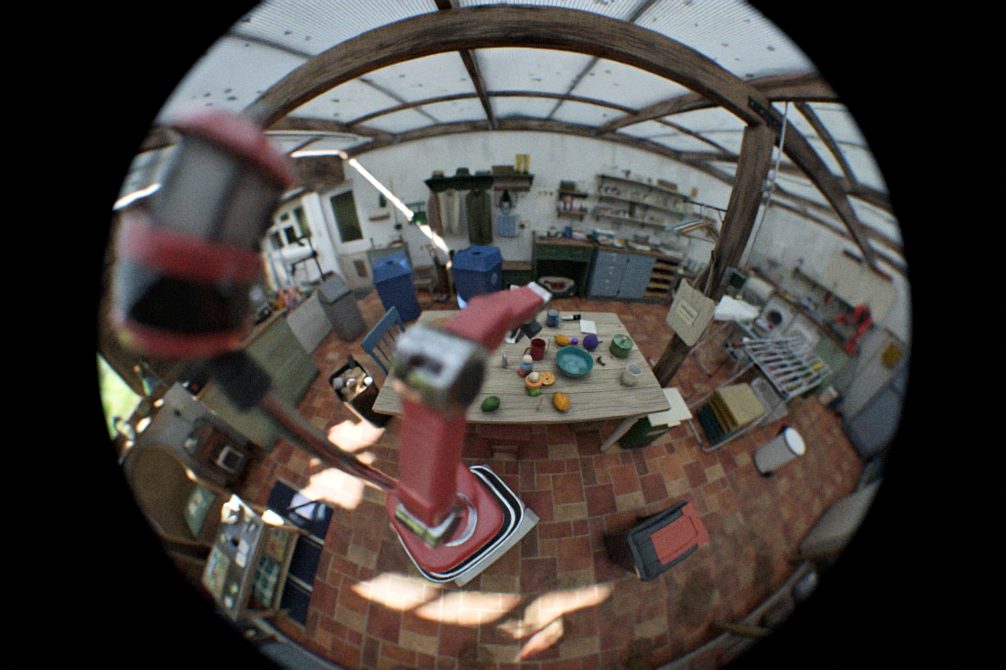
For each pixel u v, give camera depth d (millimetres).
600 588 582
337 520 823
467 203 2556
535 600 574
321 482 1005
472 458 1331
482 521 458
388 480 418
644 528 586
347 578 534
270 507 695
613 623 384
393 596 524
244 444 973
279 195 113
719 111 537
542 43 301
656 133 1471
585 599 544
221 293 83
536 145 2158
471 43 302
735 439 1134
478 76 702
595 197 2557
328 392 1692
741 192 496
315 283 3203
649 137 1698
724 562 433
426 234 2984
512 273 3008
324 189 2401
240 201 77
